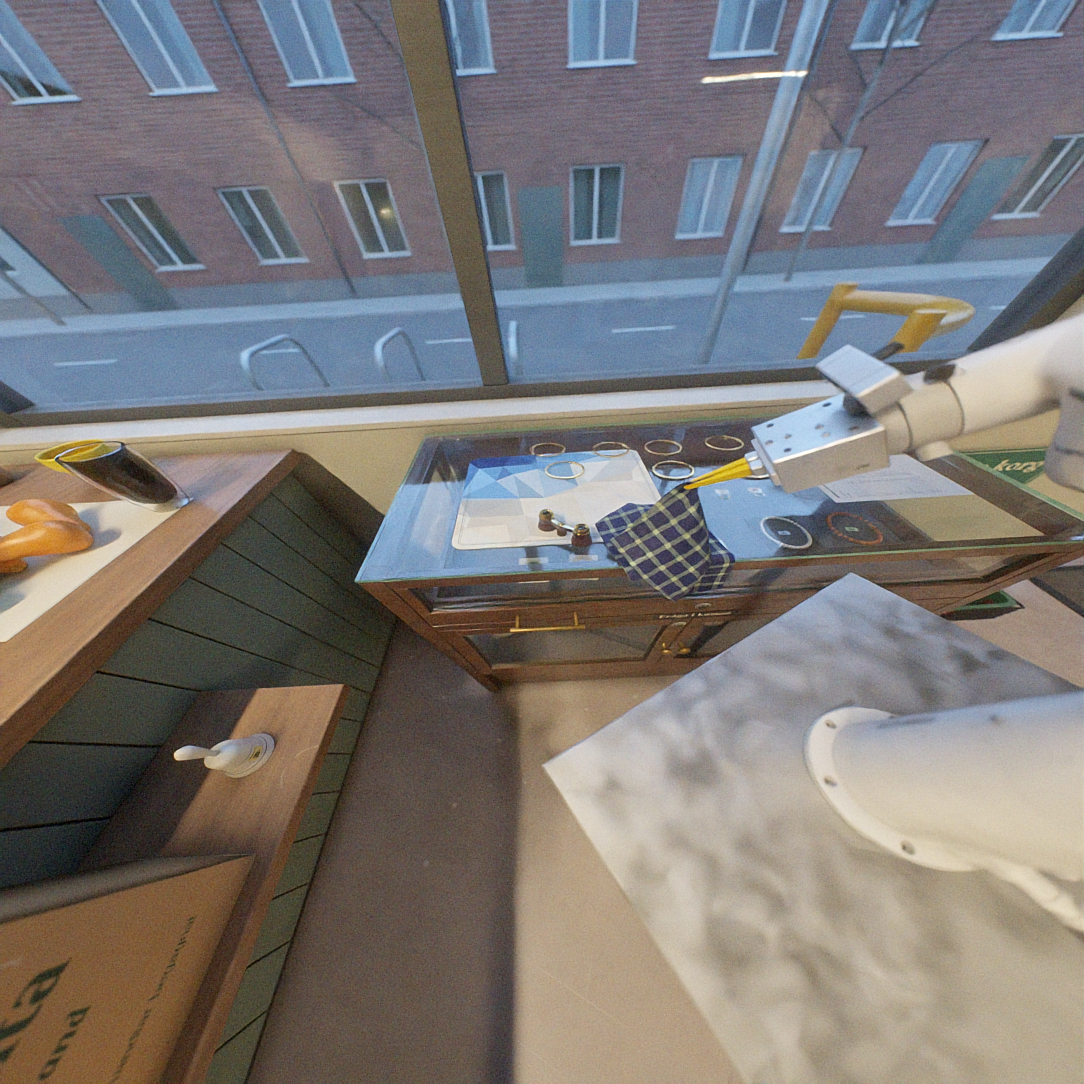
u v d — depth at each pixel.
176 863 0.407
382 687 1.209
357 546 1.108
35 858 0.396
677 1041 0.659
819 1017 0.199
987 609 1.012
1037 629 1.257
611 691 1.161
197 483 0.702
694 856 0.251
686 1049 0.652
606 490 0.580
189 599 0.589
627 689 1.164
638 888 0.241
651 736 0.312
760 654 0.365
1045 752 0.155
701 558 0.432
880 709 0.320
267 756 0.505
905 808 0.224
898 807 0.229
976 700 0.321
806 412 0.326
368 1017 0.696
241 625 0.679
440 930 0.779
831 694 0.331
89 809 0.443
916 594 0.584
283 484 0.824
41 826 0.415
